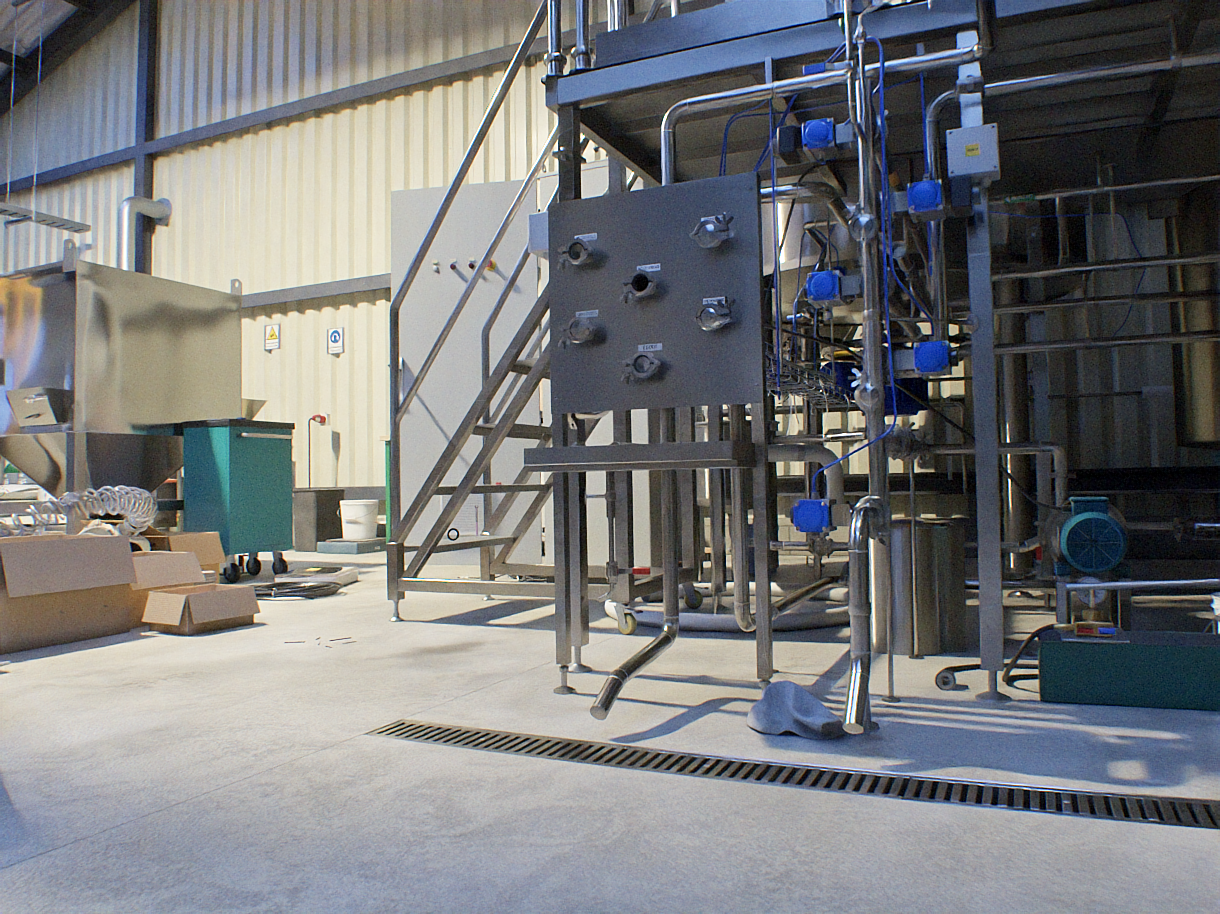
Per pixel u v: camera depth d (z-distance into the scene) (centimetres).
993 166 200.3
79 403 452.8
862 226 192.3
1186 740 169.1
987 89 216.9
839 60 244.5
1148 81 251.1
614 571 251.1
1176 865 114.7
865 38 201.0
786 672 243.6
